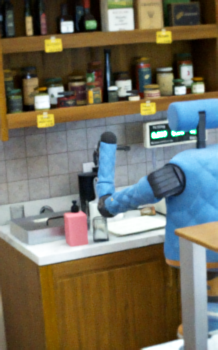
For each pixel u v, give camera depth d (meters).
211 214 2.976
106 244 3.380
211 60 3.935
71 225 3.348
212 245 1.862
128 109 3.719
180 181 3.007
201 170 2.986
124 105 3.707
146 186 3.003
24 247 3.412
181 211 3.054
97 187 3.283
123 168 4.026
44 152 3.837
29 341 3.541
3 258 3.725
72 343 3.386
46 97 3.572
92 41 3.593
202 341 2.010
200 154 3.047
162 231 3.518
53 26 3.756
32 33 3.523
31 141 3.801
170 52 4.035
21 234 3.491
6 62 3.687
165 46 4.018
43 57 3.759
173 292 3.558
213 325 3.186
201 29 3.818
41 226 3.478
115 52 3.909
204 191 2.970
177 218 3.060
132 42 3.676
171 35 3.755
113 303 3.440
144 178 3.030
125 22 3.697
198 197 2.991
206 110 3.144
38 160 3.830
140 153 4.053
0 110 3.463
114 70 3.921
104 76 3.810
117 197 3.141
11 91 3.523
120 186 4.034
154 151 3.881
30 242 3.423
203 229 1.998
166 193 2.963
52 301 3.317
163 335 3.573
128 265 3.448
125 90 3.856
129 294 3.467
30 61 3.735
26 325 3.546
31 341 3.514
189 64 3.987
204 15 3.934
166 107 3.801
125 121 3.992
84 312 3.388
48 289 3.301
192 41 4.071
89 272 3.374
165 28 3.736
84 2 3.620
